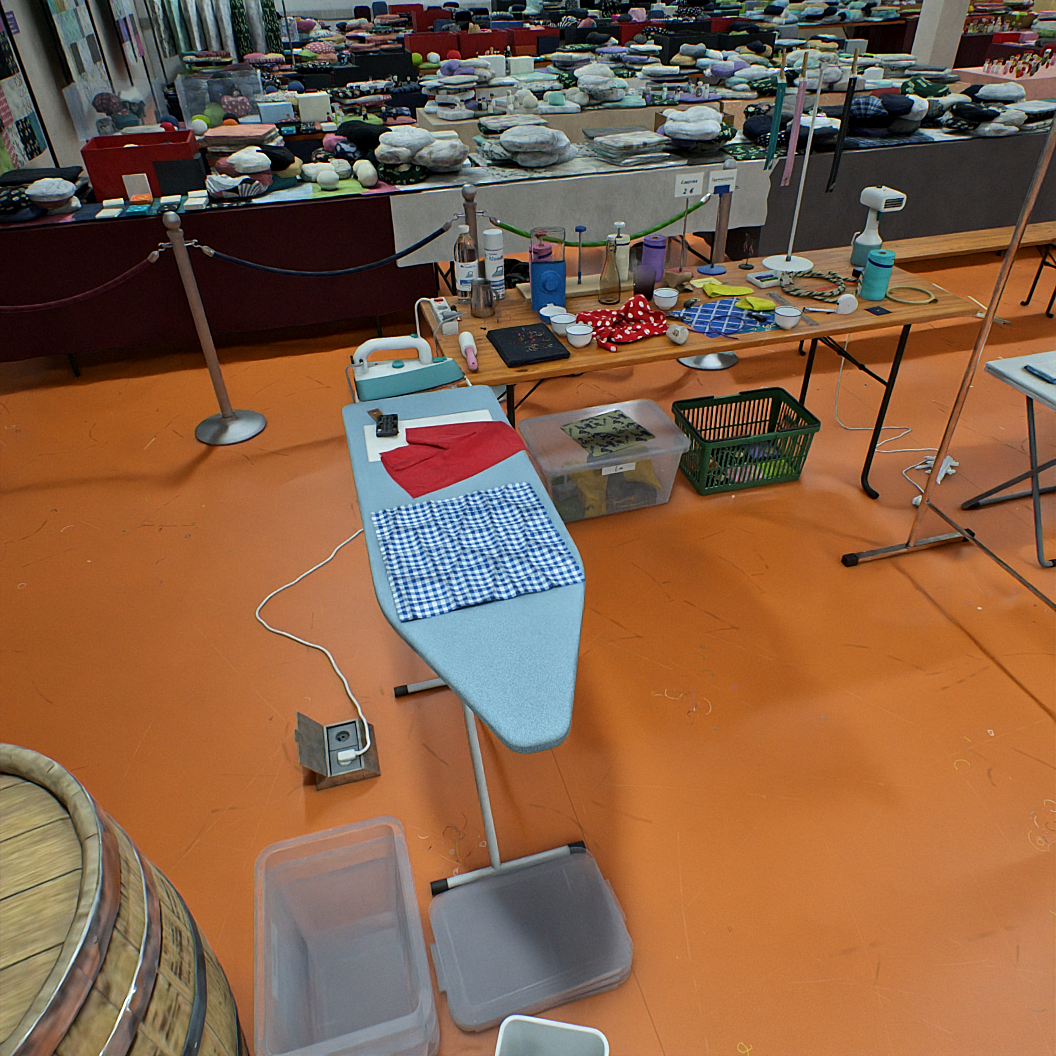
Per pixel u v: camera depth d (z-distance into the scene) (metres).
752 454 3.261
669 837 1.930
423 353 1.961
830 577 2.692
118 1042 0.944
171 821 1.998
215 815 2.009
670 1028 1.592
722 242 3.730
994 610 2.543
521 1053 1.530
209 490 3.219
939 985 1.645
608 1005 1.629
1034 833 1.915
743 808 1.989
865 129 4.684
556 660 1.222
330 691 2.334
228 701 2.313
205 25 8.234
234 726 2.238
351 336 4.454
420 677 2.370
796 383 3.857
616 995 1.644
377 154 3.956
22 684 2.386
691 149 4.477
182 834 1.968
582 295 2.787
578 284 2.831
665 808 1.994
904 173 4.656
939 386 3.796
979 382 3.819
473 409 1.885
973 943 1.711
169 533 2.988
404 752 2.152
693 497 3.095
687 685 2.320
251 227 3.867
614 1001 1.635
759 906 1.787
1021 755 2.096
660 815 1.978
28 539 2.979
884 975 1.663
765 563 2.760
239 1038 1.305
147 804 2.040
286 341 4.419
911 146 4.576
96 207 3.826
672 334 2.428
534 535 1.474
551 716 1.134
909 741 2.141
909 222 4.856
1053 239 4.087
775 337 2.472
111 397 3.914
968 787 2.022
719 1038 1.575
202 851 1.930
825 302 2.689
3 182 3.788
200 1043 1.123
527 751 1.107
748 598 2.617
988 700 2.247
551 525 1.503
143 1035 0.993
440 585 1.364
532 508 1.536
